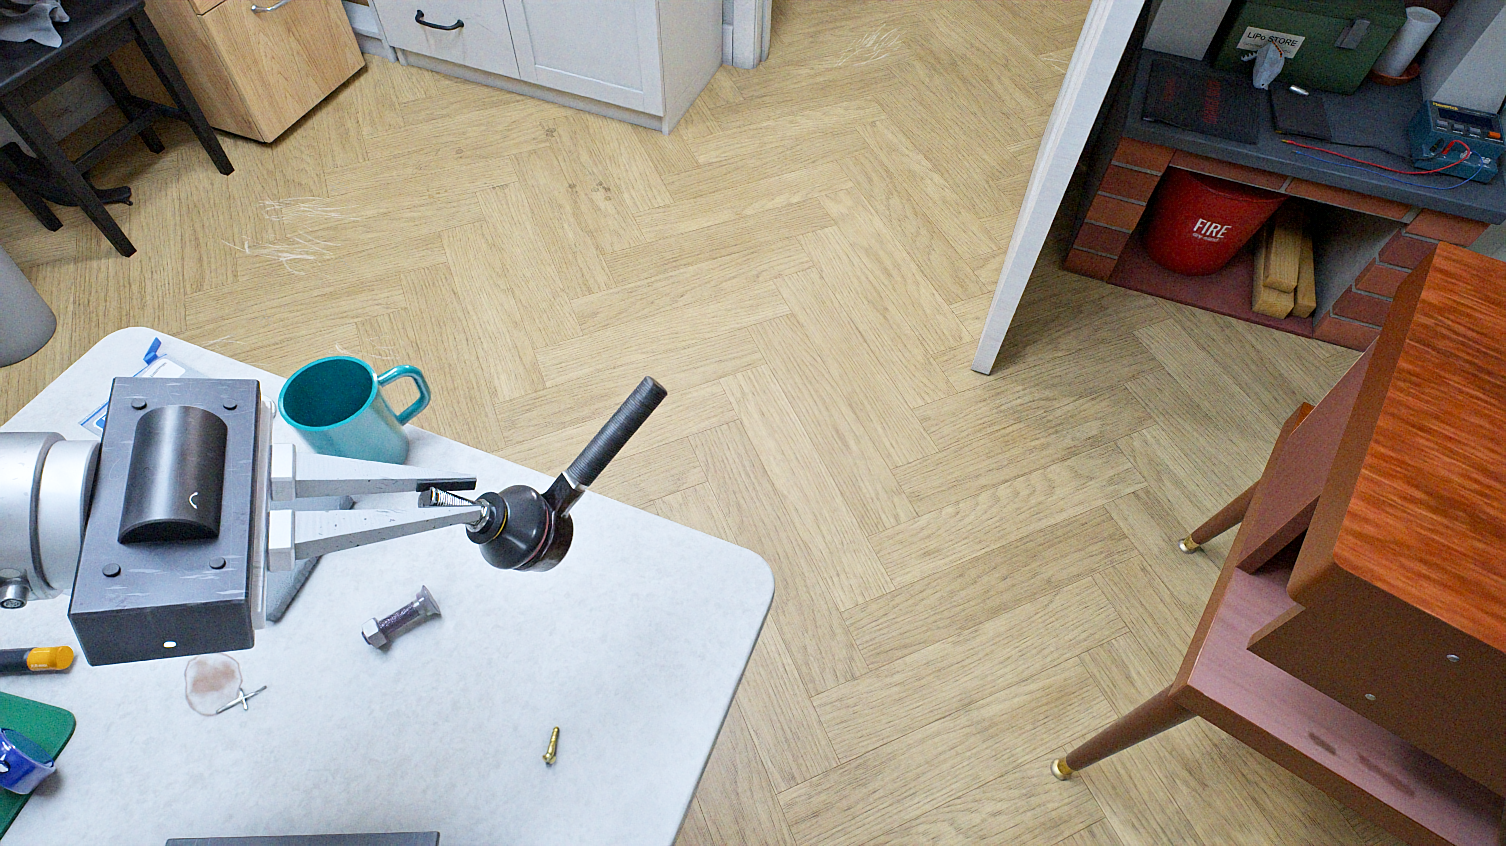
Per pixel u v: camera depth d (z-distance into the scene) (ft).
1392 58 5.550
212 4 6.199
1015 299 5.214
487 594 2.241
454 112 7.543
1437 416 2.616
